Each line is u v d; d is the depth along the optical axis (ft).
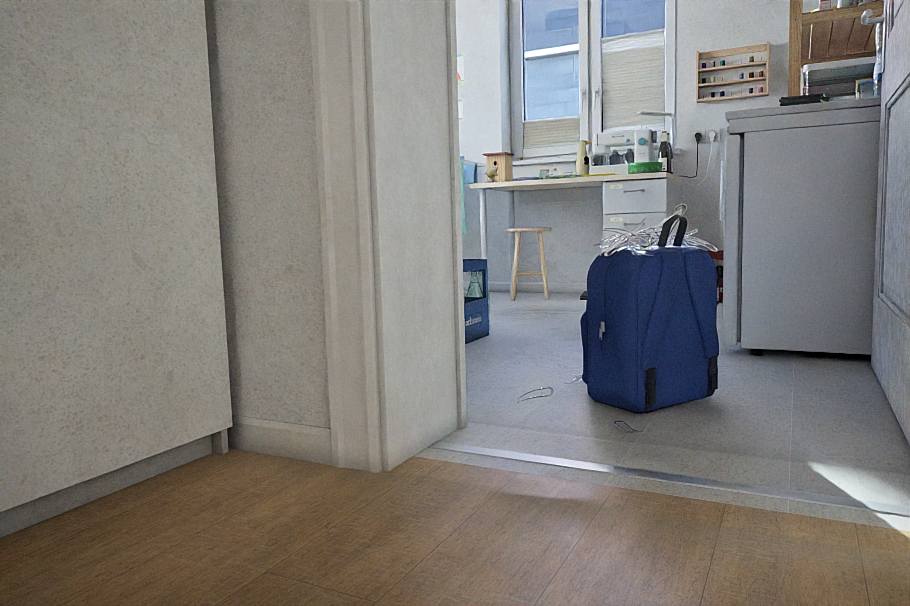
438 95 4.889
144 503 4.009
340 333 4.404
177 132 4.357
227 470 4.525
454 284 5.173
